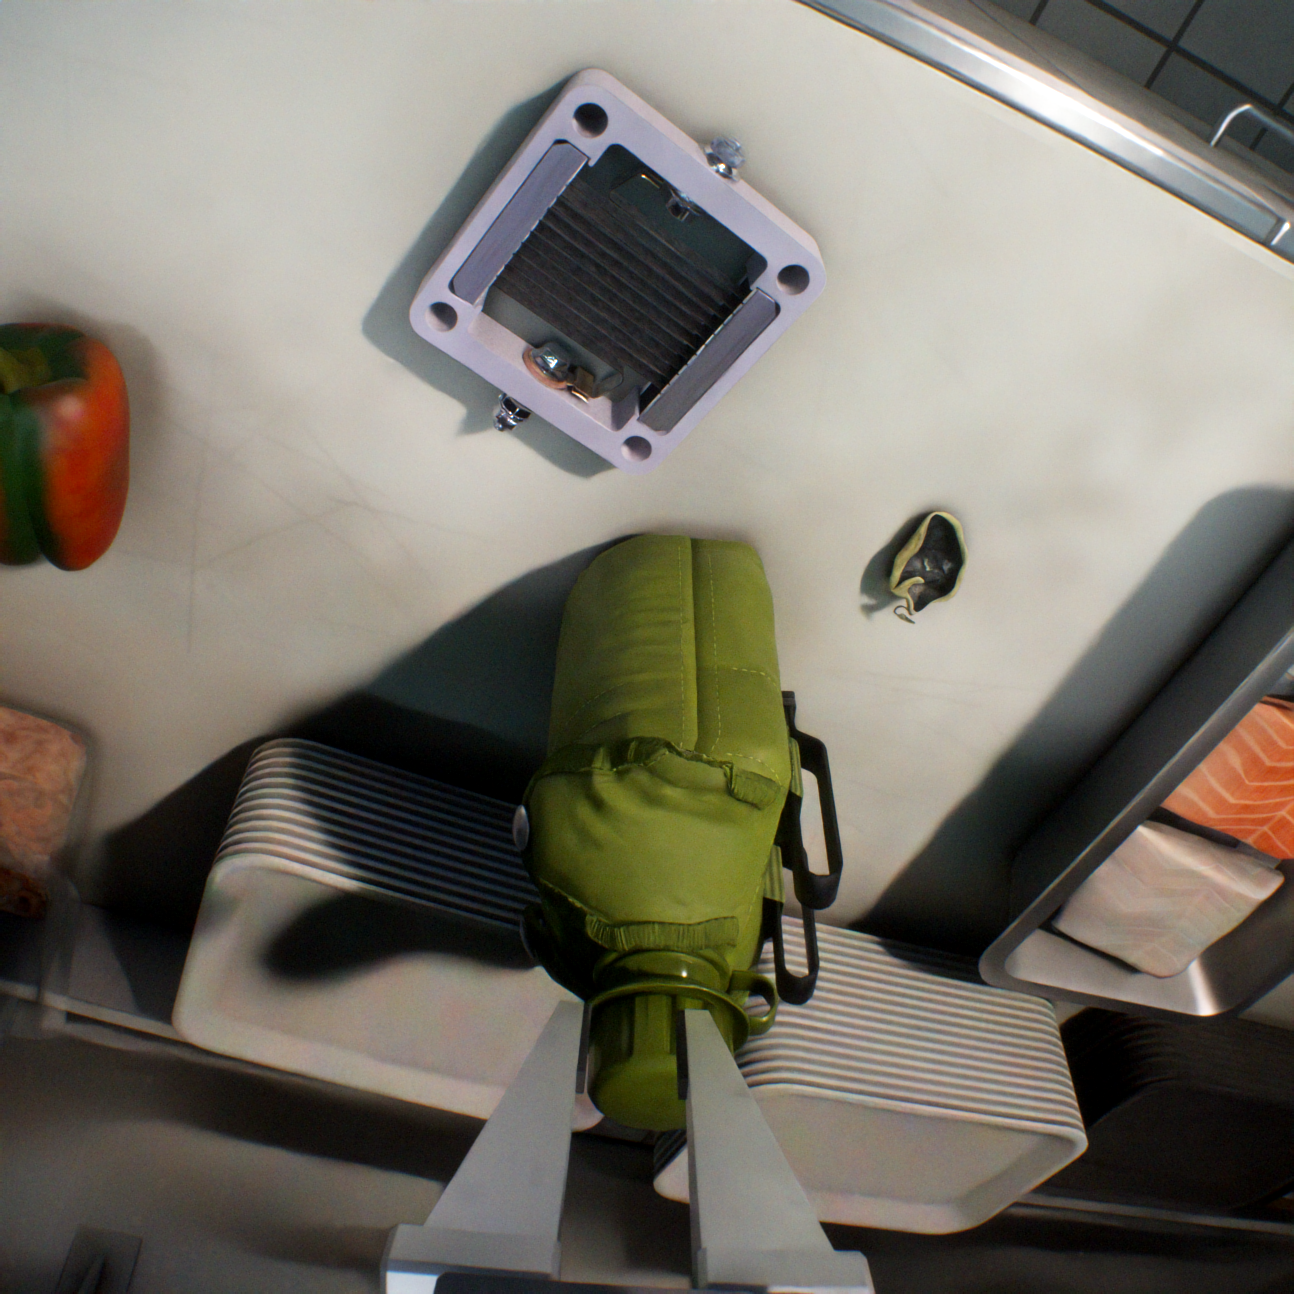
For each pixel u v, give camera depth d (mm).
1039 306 389
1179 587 470
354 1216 571
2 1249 488
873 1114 557
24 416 346
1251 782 480
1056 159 355
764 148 355
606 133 331
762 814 340
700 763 327
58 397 348
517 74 339
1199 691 471
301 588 469
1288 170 1213
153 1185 539
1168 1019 575
